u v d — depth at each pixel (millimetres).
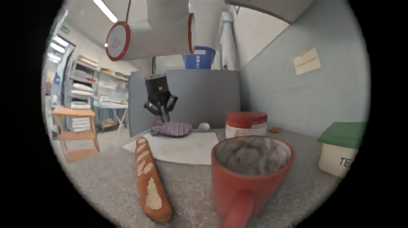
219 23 1693
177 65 4110
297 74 255
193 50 167
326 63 118
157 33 119
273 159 72
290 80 297
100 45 1496
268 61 450
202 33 2041
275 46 374
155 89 254
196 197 70
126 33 109
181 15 116
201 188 90
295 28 220
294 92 274
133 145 183
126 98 3083
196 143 265
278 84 377
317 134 131
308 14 130
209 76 558
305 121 200
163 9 97
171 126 320
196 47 674
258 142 97
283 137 230
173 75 550
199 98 536
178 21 116
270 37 400
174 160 162
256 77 592
